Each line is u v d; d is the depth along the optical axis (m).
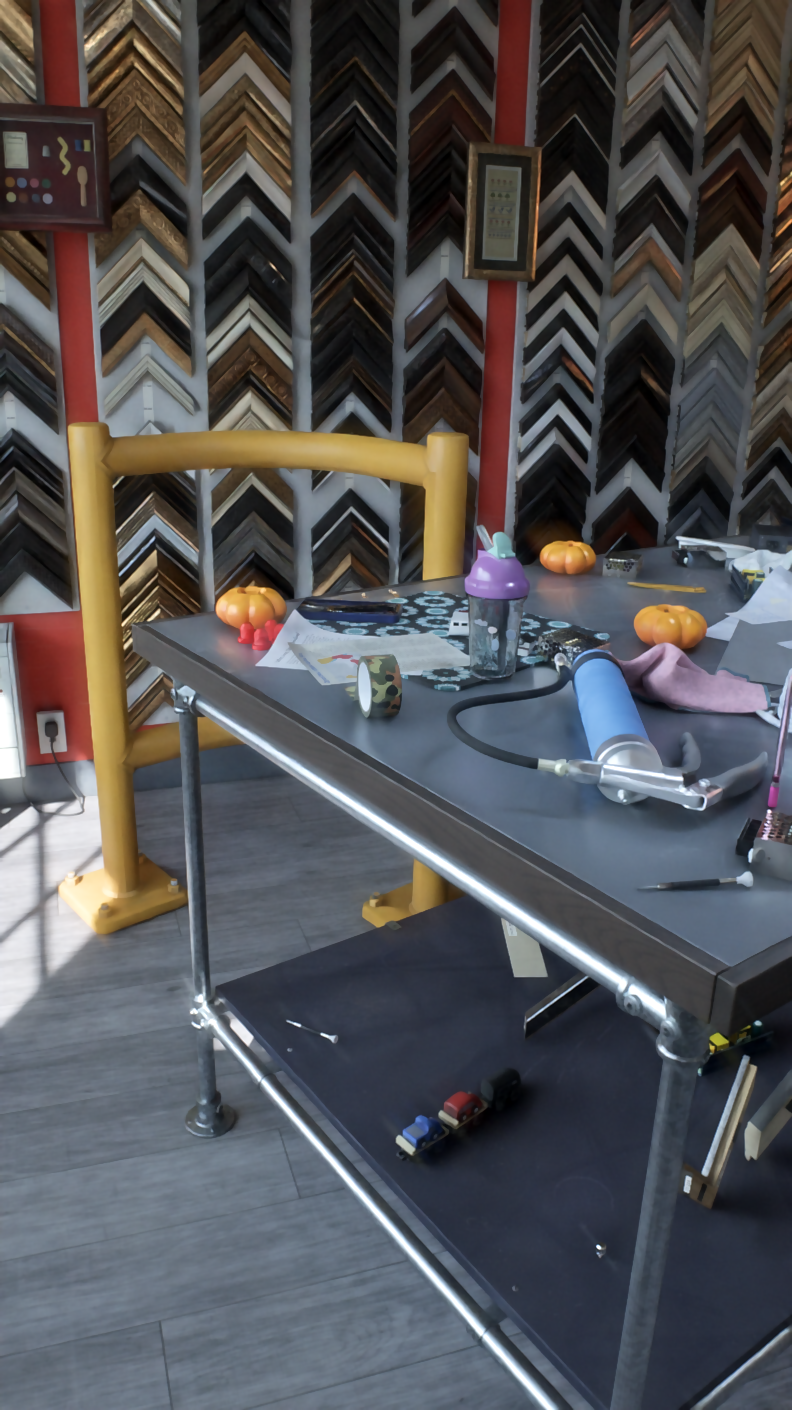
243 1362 1.325
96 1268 1.455
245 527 2.787
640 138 2.767
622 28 2.677
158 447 2.111
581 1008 1.636
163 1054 1.900
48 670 2.781
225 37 2.390
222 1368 1.316
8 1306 1.390
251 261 2.572
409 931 1.837
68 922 2.311
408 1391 1.292
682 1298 1.135
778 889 0.809
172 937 2.266
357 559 2.924
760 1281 1.157
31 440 2.570
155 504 2.694
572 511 3.072
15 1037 1.932
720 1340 1.085
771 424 3.178
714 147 2.834
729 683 1.203
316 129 2.515
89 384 2.580
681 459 3.127
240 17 2.384
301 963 1.738
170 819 2.803
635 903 0.786
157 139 2.416
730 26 2.743
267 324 2.631
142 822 2.782
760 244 2.977
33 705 2.799
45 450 2.588
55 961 2.168
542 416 2.936
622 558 1.814
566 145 2.715
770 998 0.719
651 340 2.966
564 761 0.927
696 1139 1.369
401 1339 1.363
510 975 1.718
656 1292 0.880
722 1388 1.054
